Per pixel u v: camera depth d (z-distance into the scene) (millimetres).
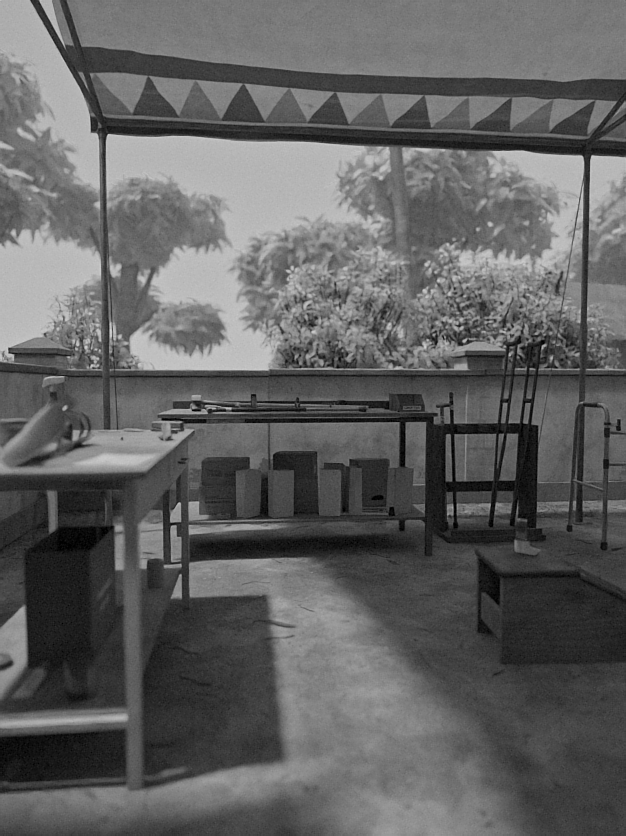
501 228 16521
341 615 2485
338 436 4709
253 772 1475
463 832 1275
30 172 16947
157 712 1745
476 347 4805
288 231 16463
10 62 15731
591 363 6810
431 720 1705
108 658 1701
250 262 19791
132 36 3140
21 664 1662
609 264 19542
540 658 2048
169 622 2411
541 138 4036
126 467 1382
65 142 18958
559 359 6576
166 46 3192
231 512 3433
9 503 3595
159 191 18920
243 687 1892
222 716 1725
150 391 4534
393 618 2453
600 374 4889
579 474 4135
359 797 1385
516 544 2234
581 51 3273
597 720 1702
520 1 2953
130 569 1375
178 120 3760
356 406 3538
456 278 7656
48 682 1562
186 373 4539
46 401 4267
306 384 4661
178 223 20073
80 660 1479
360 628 2352
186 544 2541
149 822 1303
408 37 3145
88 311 6542
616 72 3473
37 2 2517
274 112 3738
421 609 2551
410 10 2987
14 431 1735
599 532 3887
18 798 1377
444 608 2563
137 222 20387
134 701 1392
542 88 3567
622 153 4107
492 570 2293
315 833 1273
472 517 4333
